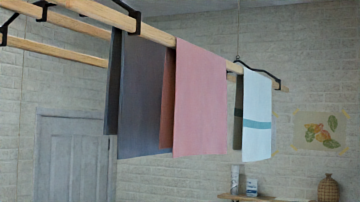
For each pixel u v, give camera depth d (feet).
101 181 11.594
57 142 10.100
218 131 4.533
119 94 3.946
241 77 5.518
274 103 10.410
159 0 10.535
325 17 10.014
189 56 3.909
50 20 3.661
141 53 4.037
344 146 9.605
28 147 9.263
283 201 9.571
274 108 10.393
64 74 10.310
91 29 4.160
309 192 9.874
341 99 9.723
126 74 3.781
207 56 4.280
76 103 10.690
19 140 9.038
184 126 3.817
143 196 11.794
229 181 10.758
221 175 10.856
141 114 4.032
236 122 5.388
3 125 8.664
